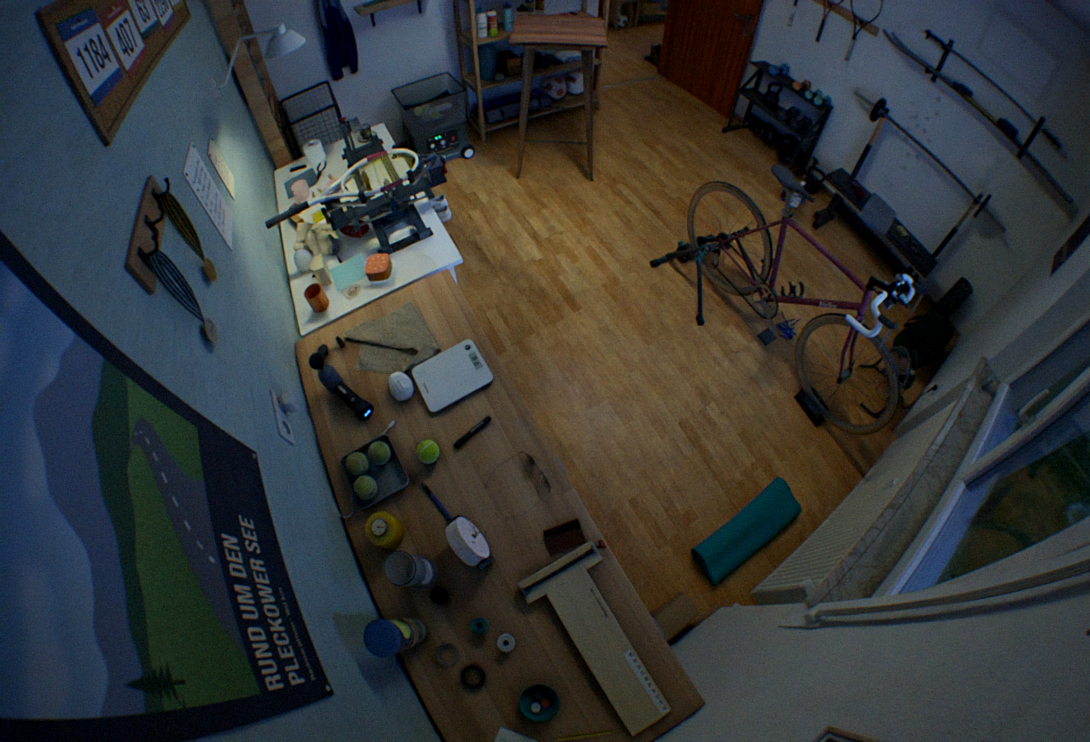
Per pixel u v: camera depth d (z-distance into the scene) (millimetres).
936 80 1779
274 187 2040
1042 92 1084
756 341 2421
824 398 2234
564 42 2180
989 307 2093
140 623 271
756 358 2364
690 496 1987
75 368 317
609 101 3749
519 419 1266
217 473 589
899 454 1643
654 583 1790
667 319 2489
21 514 174
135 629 259
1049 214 1387
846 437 2110
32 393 233
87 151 398
